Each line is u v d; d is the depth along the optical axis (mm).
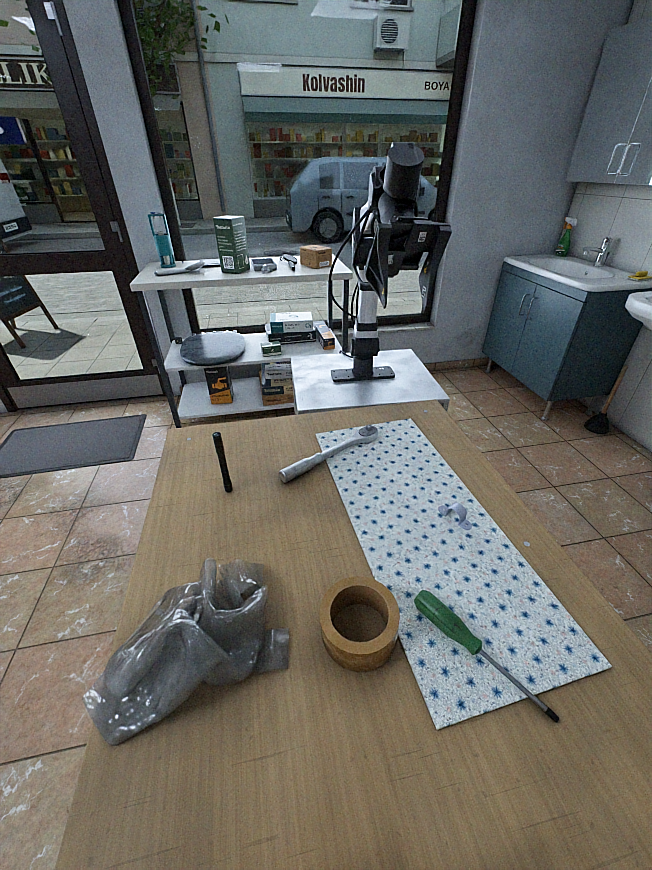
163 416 2522
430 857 352
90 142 1894
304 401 1089
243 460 825
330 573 596
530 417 2494
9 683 1226
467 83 2107
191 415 2308
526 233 2588
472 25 1997
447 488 745
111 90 1804
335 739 424
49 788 1019
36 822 967
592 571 1553
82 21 1666
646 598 1456
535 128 2245
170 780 397
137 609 549
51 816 976
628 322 2122
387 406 1005
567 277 2084
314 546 639
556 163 2376
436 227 598
